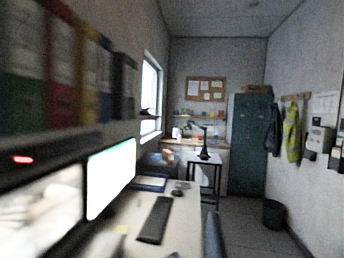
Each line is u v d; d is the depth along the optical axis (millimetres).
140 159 1830
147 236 860
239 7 2164
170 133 3289
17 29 294
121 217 1027
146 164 1680
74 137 463
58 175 568
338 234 1318
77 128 465
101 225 949
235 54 3036
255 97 2589
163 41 2655
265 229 1999
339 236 1308
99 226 941
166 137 3109
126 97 770
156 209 1095
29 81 321
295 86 2026
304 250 1673
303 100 1857
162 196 1260
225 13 2307
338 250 1309
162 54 2644
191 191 1405
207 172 2671
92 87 515
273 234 1923
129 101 818
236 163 2703
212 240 715
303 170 1781
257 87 2641
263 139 2619
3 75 279
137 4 1498
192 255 786
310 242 1612
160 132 2748
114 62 726
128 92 790
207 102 3167
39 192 501
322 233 1475
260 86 2637
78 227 861
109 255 676
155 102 2754
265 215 2042
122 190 1357
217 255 624
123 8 1237
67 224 626
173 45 3175
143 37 1712
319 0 1707
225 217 2184
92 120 527
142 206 1153
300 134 1821
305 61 1867
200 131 3226
